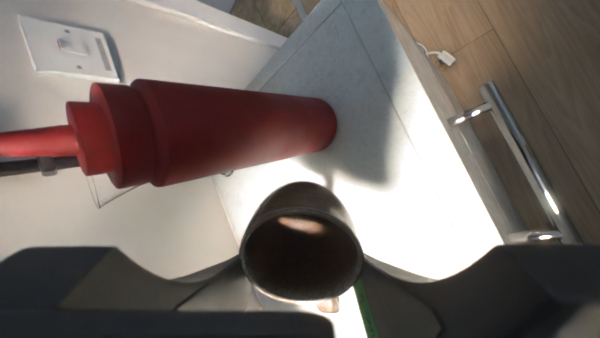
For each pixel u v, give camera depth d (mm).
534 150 680
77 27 327
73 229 247
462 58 747
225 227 369
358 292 118
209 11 524
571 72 606
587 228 641
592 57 579
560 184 659
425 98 157
